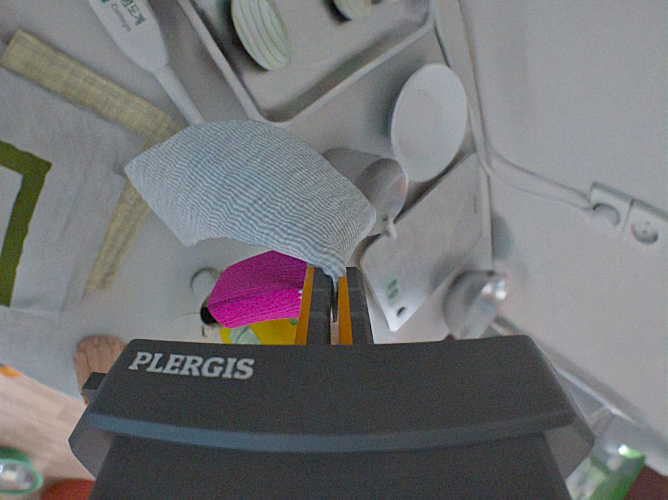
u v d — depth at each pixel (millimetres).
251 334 300
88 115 183
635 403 570
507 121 430
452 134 387
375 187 339
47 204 186
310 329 93
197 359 66
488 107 439
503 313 855
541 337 767
